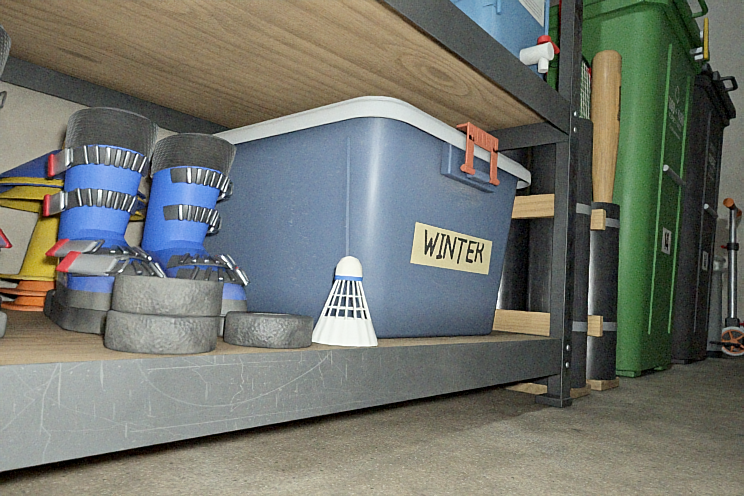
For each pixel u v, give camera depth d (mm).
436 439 556
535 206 895
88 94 846
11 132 791
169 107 942
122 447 300
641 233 1192
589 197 907
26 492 352
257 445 492
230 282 512
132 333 343
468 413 695
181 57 727
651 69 1200
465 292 709
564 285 797
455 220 675
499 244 772
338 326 483
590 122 916
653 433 654
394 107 547
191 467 422
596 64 1068
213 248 747
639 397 923
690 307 1600
